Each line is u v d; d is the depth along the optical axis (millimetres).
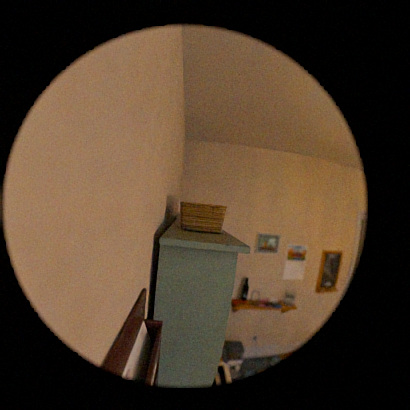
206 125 1489
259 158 1841
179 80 745
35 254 99
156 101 381
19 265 83
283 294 1827
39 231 102
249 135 1578
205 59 756
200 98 1102
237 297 1837
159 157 503
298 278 1818
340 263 1791
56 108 102
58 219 121
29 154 87
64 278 131
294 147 1677
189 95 1081
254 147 1842
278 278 1829
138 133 289
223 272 529
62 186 123
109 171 200
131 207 297
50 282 113
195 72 860
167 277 532
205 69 828
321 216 1823
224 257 529
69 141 123
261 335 1828
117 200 234
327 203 1823
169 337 531
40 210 102
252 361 1740
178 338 530
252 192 1840
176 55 560
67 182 128
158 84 375
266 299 1788
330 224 1820
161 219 677
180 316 531
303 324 1818
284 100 977
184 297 531
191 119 1410
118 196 236
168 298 532
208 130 1585
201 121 1427
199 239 537
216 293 529
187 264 531
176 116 805
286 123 1249
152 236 523
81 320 156
